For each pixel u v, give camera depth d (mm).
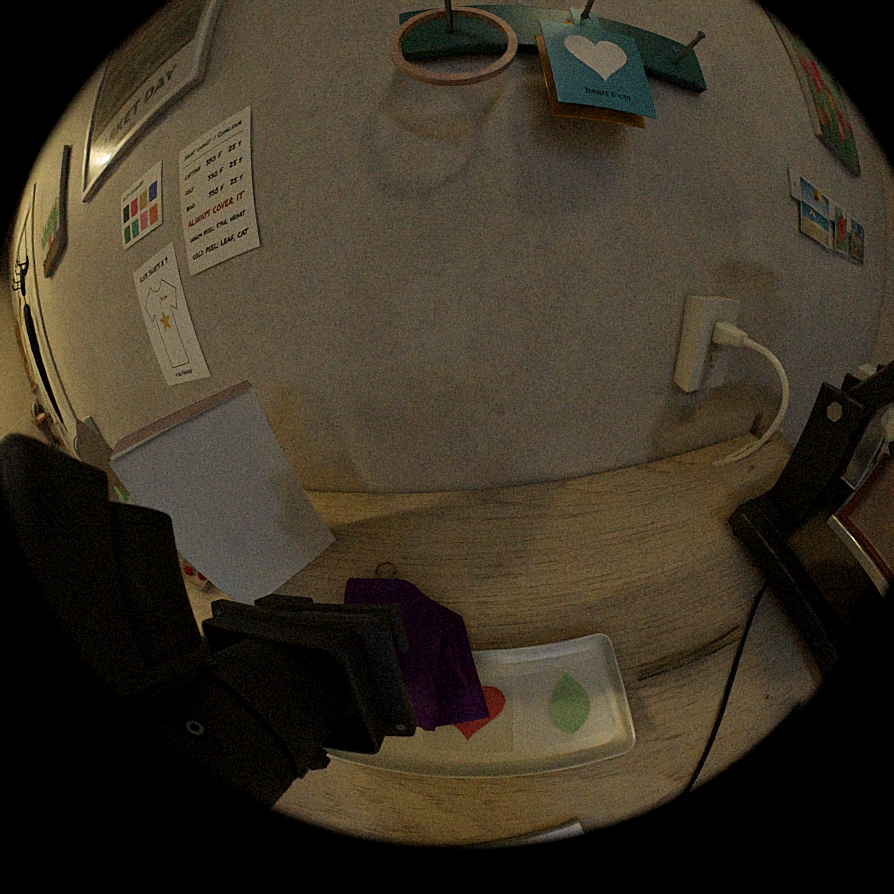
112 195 162
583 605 192
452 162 211
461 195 225
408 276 257
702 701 62
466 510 333
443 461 349
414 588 224
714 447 341
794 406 328
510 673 142
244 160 192
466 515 325
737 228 214
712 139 171
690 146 182
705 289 251
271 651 56
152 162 162
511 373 298
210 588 191
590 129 190
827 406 123
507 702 118
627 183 211
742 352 283
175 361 290
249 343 283
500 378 301
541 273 255
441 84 144
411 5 121
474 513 327
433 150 206
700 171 193
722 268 238
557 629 176
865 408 77
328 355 290
